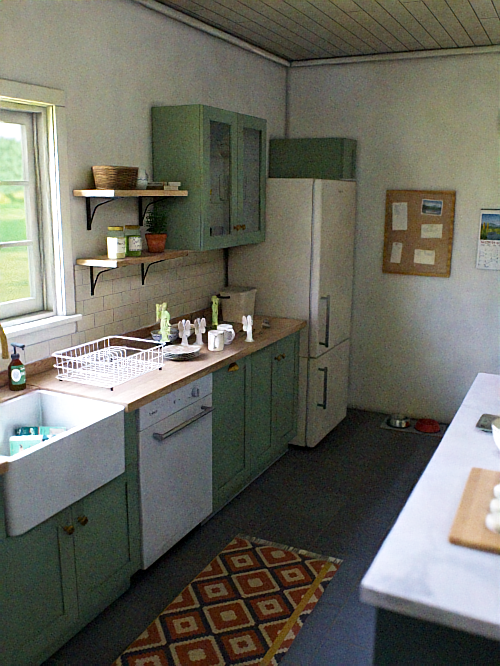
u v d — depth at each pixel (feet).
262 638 8.158
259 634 8.233
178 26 11.650
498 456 6.555
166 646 7.992
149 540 9.072
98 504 8.040
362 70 15.192
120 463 8.123
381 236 15.781
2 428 8.138
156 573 9.573
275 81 15.507
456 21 11.901
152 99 11.203
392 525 11.021
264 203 13.275
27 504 6.710
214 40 12.812
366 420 16.126
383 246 15.807
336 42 13.795
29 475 6.687
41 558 7.200
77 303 10.014
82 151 9.774
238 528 10.895
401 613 4.363
